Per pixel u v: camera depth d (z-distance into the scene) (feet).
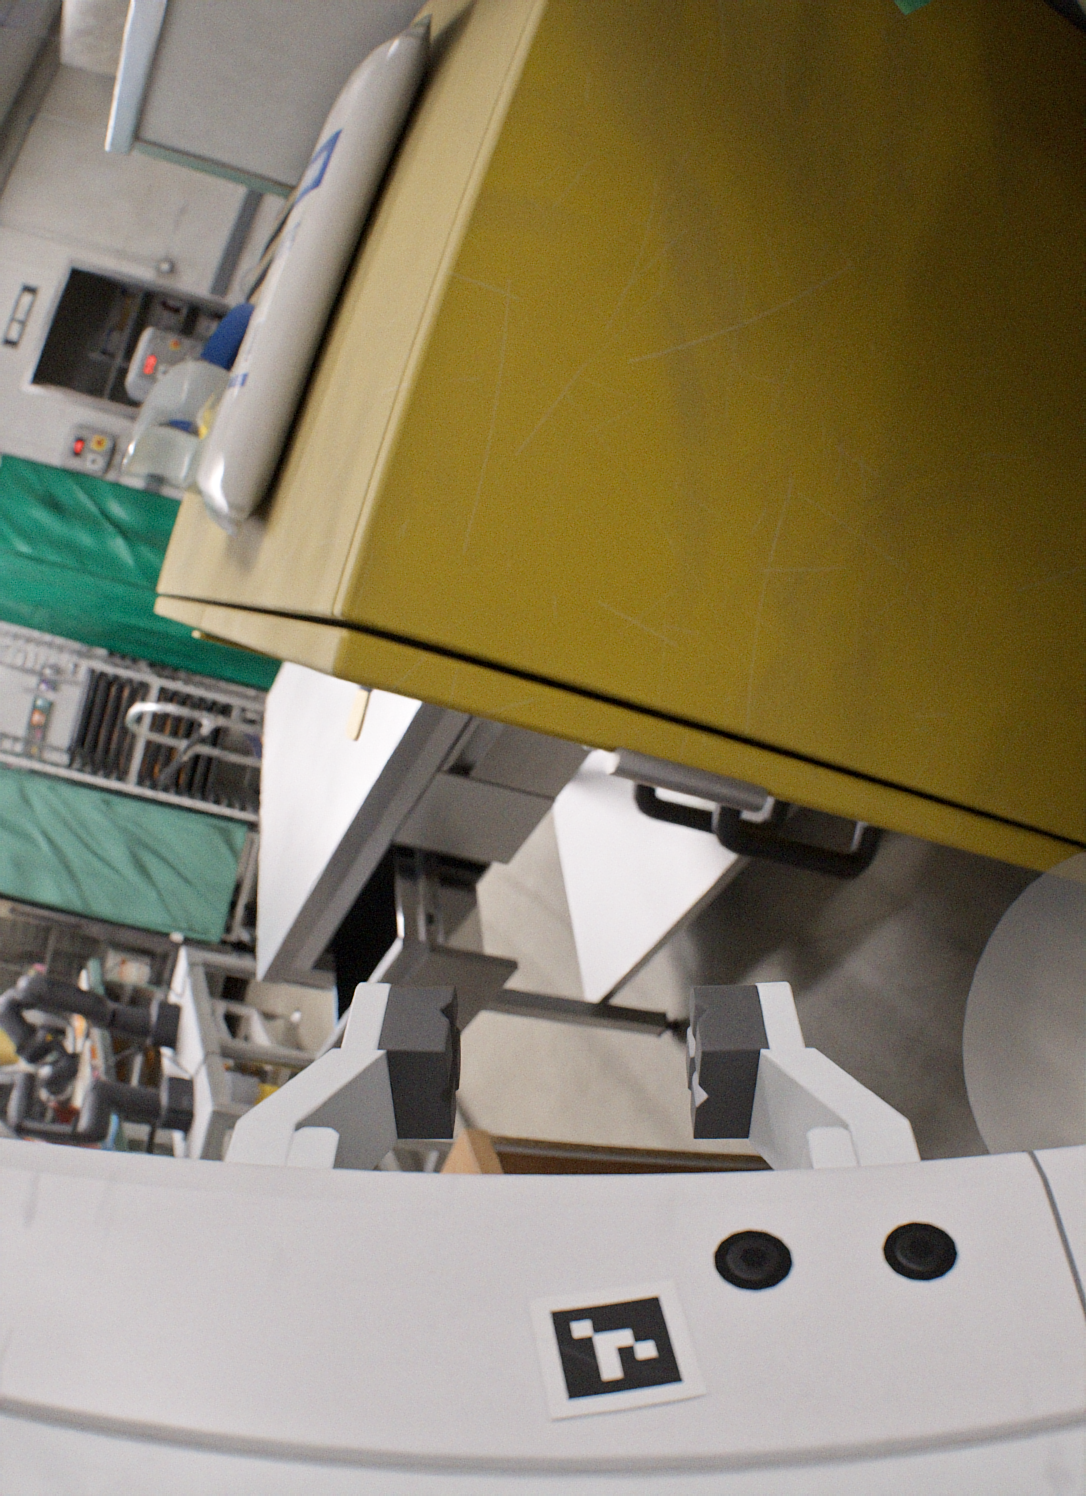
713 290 1.385
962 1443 0.295
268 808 7.187
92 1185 0.391
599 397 1.348
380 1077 0.511
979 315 1.560
